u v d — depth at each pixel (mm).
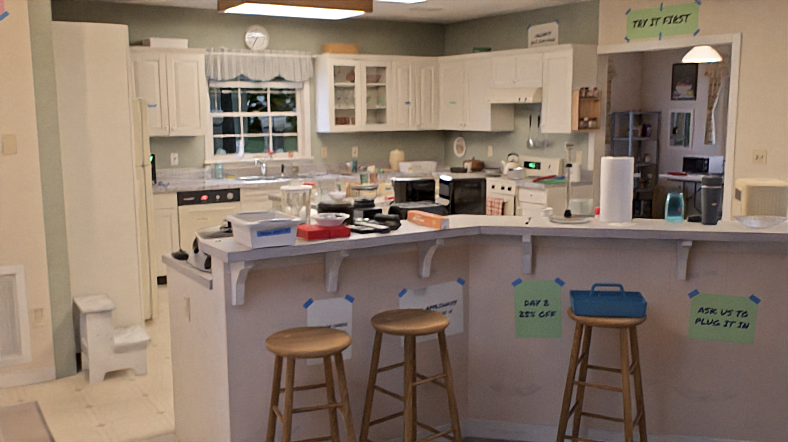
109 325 4604
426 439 3161
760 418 3509
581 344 3639
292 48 8167
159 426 3967
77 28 4639
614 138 10827
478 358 3760
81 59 4672
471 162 8382
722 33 6116
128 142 4879
